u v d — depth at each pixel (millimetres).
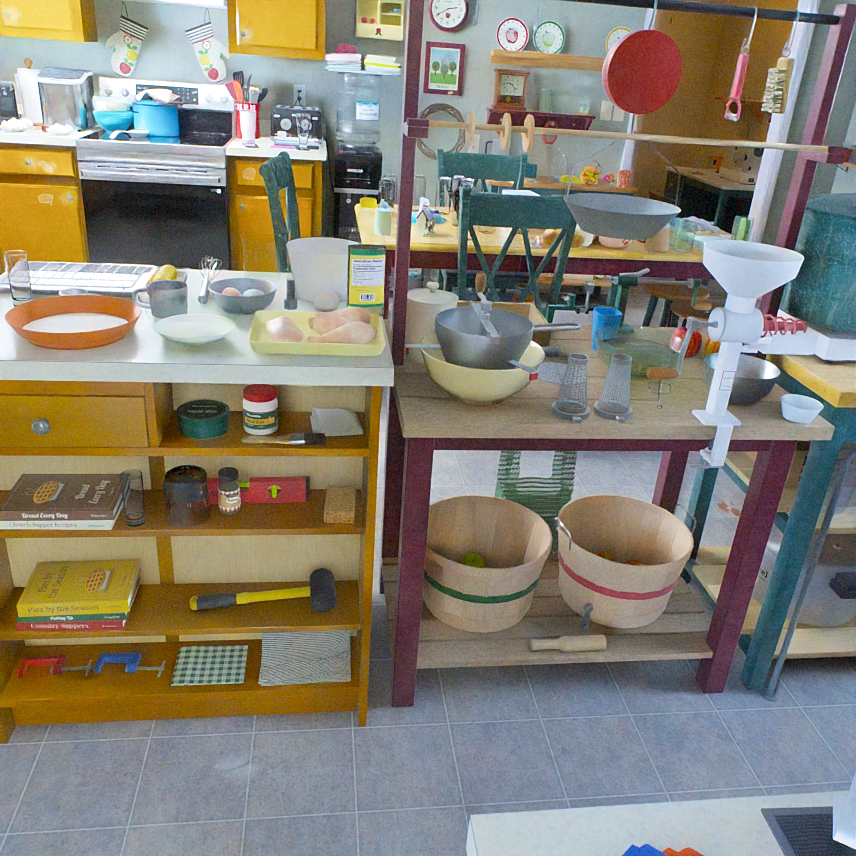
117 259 4400
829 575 2038
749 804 631
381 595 2310
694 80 6877
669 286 4047
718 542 2705
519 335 1535
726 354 1561
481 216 3034
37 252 4387
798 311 1825
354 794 1686
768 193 5423
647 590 1975
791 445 1734
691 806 625
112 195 4253
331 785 1702
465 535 2212
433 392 1654
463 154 4203
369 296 1679
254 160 4344
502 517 2188
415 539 1713
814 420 1662
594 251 3256
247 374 1424
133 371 1394
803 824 614
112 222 4313
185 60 4634
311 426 1614
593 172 4922
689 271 3402
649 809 620
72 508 1540
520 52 4779
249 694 1770
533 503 2228
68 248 4399
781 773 1818
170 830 1579
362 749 1796
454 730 1866
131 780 1678
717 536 2740
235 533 1593
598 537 2274
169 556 1794
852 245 1700
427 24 4716
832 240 1727
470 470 3051
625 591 1975
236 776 1706
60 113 4344
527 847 582
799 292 1817
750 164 5800
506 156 4232
